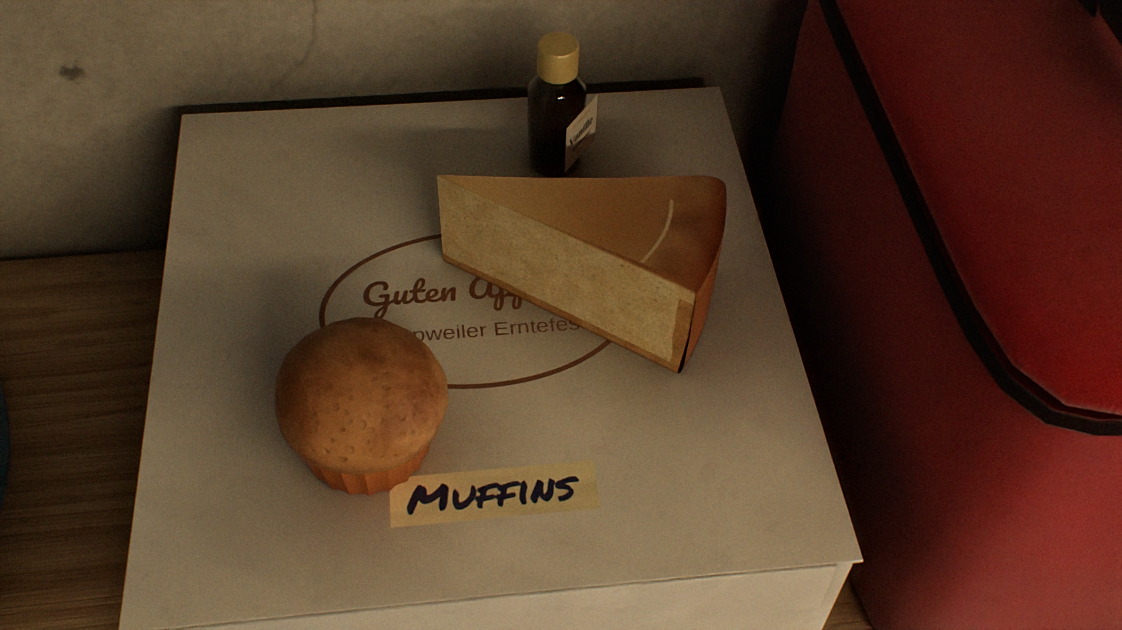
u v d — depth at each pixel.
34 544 0.591
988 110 0.460
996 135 0.452
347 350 0.456
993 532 0.461
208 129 0.619
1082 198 0.431
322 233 0.576
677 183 0.519
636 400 0.520
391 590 0.460
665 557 0.473
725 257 0.575
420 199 0.592
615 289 0.511
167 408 0.510
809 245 0.595
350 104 0.662
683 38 0.657
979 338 0.422
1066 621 0.535
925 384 0.470
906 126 0.463
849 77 0.514
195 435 0.502
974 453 0.443
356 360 0.453
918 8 0.500
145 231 0.715
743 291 0.561
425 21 0.627
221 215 0.581
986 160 0.444
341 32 0.624
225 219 0.580
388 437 0.449
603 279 0.511
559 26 0.641
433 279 0.560
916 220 0.460
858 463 0.555
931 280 0.456
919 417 0.478
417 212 0.587
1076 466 0.423
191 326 0.538
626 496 0.490
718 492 0.492
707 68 0.676
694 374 0.530
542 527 0.479
